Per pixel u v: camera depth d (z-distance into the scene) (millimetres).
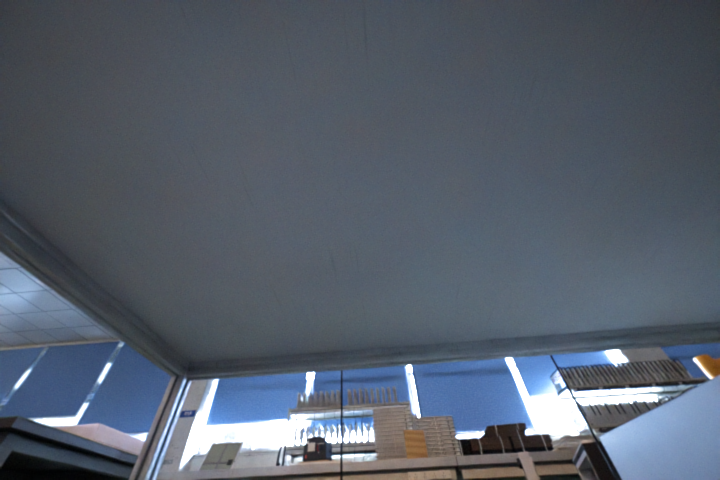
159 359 689
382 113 343
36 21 275
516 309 649
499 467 1952
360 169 394
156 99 325
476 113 347
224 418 5014
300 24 282
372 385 5167
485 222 467
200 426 4945
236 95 325
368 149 374
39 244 453
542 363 5153
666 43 302
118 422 5137
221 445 3126
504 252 518
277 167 388
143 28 281
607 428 3694
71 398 5534
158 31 283
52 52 292
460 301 621
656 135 372
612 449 391
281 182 405
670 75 324
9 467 1145
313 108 337
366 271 543
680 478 303
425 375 5201
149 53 295
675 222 479
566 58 309
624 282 590
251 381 5430
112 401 5416
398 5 275
